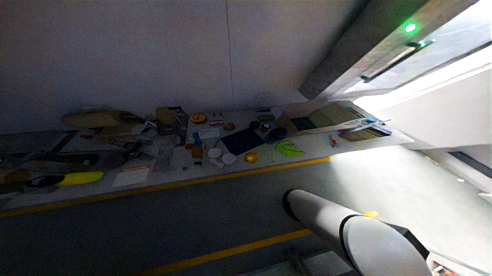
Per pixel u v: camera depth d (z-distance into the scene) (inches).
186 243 33.33
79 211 37.77
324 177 47.77
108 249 32.10
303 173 48.71
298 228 36.32
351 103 40.19
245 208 39.58
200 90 24.76
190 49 16.11
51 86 18.40
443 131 46.84
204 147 23.69
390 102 55.65
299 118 31.58
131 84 20.42
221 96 28.05
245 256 31.89
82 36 12.93
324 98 26.38
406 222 38.12
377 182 46.95
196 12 12.43
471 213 40.38
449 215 39.80
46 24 11.58
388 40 13.69
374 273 16.06
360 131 24.23
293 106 24.26
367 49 15.09
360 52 15.88
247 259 31.52
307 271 26.02
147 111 29.47
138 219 36.77
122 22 12.30
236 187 44.16
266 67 21.36
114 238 33.64
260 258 31.71
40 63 14.94
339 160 53.48
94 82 18.89
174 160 23.48
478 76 35.37
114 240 33.35
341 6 13.91
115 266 30.05
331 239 21.28
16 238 33.09
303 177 47.53
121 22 12.29
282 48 18.11
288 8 13.31
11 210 37.47
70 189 19.32
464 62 37.62
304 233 35.52
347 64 17.76
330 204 27.66
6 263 29.90
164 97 25.19
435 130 48.37
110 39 13.59
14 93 18.60
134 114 28.00
